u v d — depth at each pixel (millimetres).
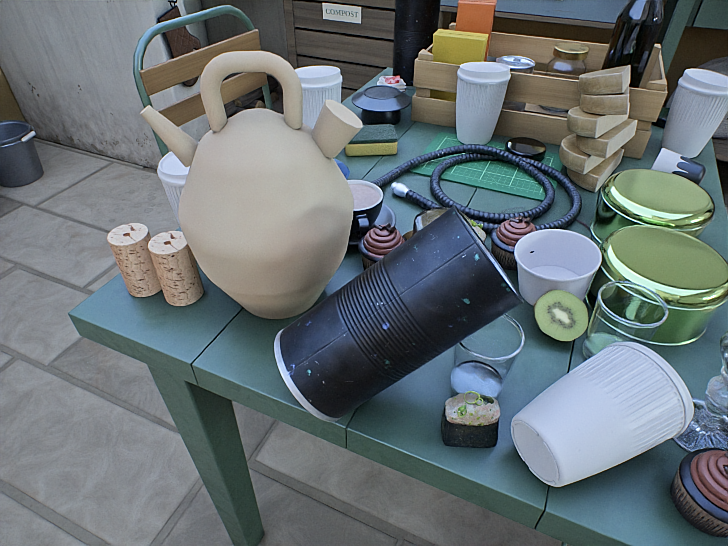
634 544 388
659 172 696
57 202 2158
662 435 403
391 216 712
